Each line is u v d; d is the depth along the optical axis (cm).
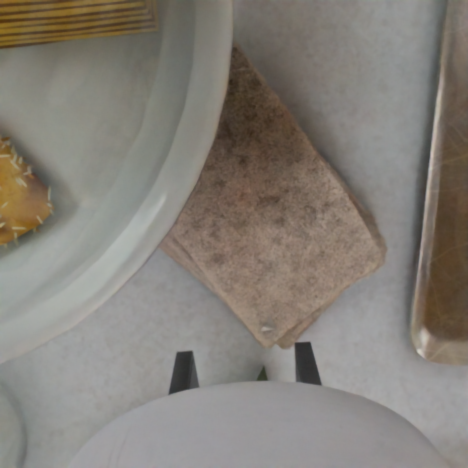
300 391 6.9
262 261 21.3
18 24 14.1
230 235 21.2
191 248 21.2
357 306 25.8
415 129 24.7
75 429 26.7
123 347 26.1
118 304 25.9
